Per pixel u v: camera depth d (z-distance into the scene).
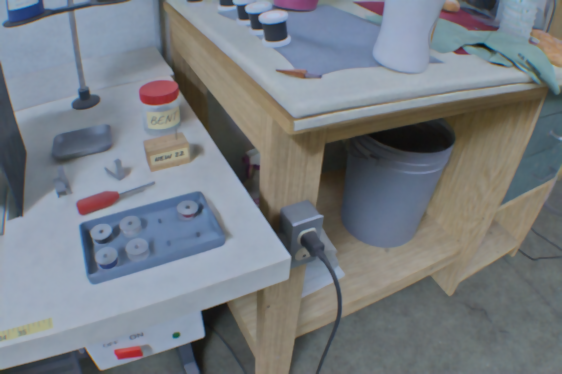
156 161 0.545
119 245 0.440
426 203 1.141
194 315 0.437
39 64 0.842
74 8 0.582
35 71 0.847
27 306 0.363
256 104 0.558
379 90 0.493
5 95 0.475
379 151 1.013
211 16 0.715
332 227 1.282
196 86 1.052
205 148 0.605
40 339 0.341
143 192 0.518
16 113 0.677
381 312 1.291
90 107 0.693
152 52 0.921
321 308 1.042
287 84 0.483
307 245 0.605
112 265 0.410
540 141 0.984
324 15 0.758
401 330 1.238
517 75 0.623
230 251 0.450
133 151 0.590
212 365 1.111
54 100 0.721
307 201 0.640
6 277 0.387
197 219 0.482
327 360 1.148
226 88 0.656
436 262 1.191
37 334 0.340
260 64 0.529
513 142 0.967
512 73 0.620
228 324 1.226
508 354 1.156
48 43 0.824
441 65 0.593
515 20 0.723
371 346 1.190
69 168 0.549
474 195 1.145
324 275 1.103
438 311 1.298
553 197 1.855
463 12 0.981
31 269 0.402
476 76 0.576
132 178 0.539
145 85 0.600
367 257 1.191
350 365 1.137
